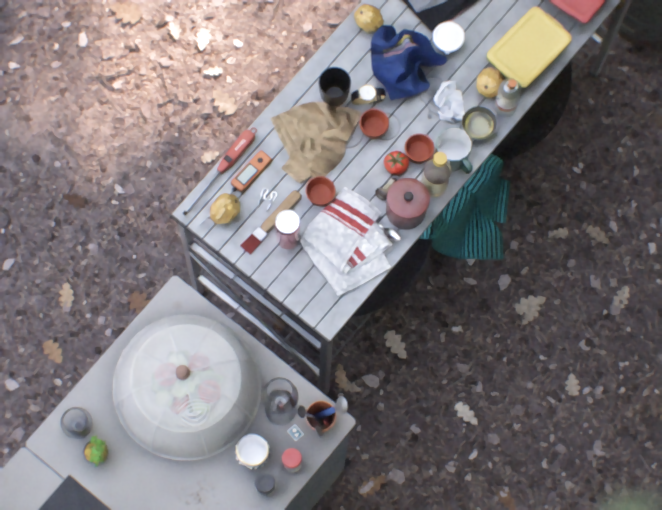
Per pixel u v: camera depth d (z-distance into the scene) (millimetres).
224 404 4372
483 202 5264
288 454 4284
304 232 4505
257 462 4372
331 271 4491
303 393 4421
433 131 4608
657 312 5328
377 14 4615
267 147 4590
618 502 206
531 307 5321
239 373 4332
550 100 5146
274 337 5062
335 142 4588
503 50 4601
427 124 4612
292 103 4619
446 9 4668
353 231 4507
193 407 4244
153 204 5378
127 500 4351
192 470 4371
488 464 5213
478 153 4596
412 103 4625
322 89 4594
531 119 5127
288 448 4388
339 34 4666
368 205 4536
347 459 5201
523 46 4604
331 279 4488
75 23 5509
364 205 4531
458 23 4679
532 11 4626
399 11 4684
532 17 4623
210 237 4531
